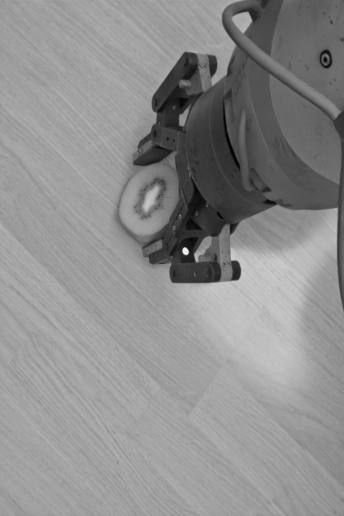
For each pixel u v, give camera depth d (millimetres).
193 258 483
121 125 556
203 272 440
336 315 550
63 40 558
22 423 549
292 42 286
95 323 551
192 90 457
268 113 314
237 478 547
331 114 258
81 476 547
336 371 549
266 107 314
